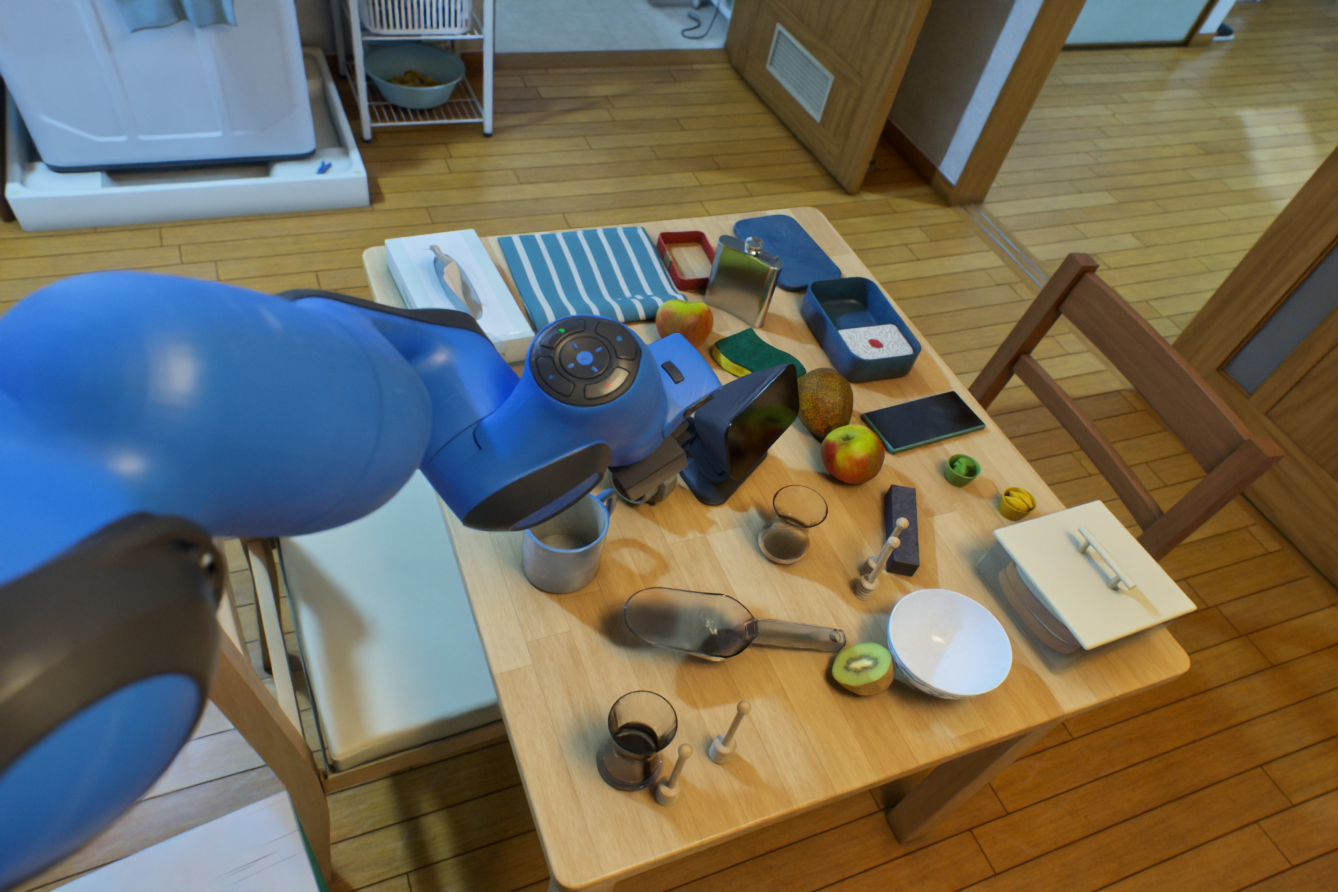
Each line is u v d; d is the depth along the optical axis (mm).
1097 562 1000
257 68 2178
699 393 746
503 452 610
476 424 621
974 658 958
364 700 1097
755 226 1439
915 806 1460
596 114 2941
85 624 252
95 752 252
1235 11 4516
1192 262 2905
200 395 312
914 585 1035
